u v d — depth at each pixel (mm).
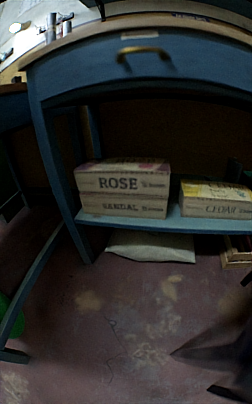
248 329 104
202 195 423
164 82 221
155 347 363
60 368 275
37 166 926
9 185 997
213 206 428
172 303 504
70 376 253
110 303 530
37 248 787
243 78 150
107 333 423
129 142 722
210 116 545
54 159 387
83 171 432
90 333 421
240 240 646
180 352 266
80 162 778
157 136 673
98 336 412
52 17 122
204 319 417
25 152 871
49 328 419
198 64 168
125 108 618
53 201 1098
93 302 534
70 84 237
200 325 401
